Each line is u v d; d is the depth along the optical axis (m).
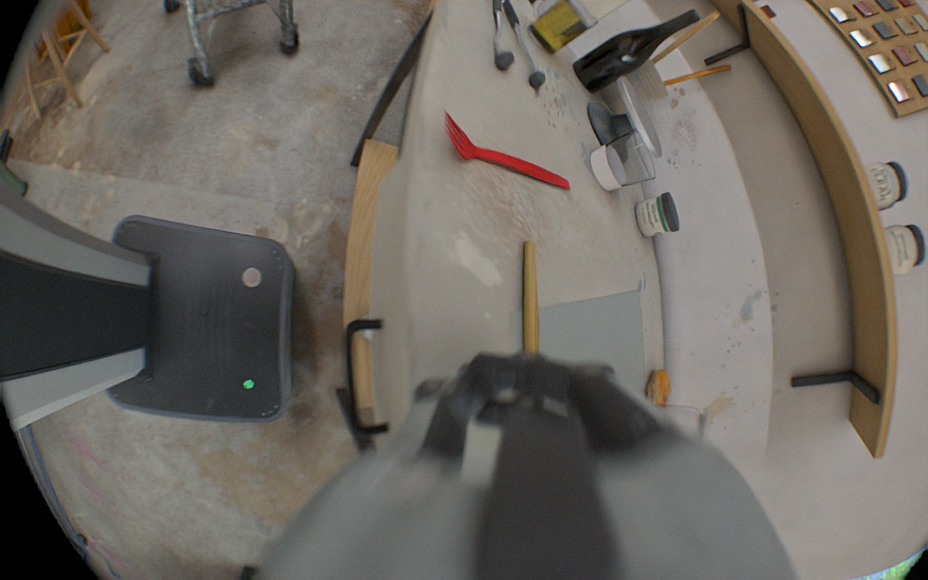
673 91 0.557
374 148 0.804
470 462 0.161
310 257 0.778
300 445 0.578
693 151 0.519
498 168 0.250
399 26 1.217
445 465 0.068
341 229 0.877
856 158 0.158
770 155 0.369
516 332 0.221
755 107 0.387
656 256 0.580
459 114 0.230
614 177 0.380
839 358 0.213
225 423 0.432
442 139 0.210
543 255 0.268
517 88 0.310
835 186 0.231
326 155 0.871
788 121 0.328
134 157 0.321
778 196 0.358
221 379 0.351
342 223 0.883
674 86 0.554
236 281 0.433
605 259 0.365
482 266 0.212
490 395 0.146
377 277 0.261
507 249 0.235
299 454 0.563
